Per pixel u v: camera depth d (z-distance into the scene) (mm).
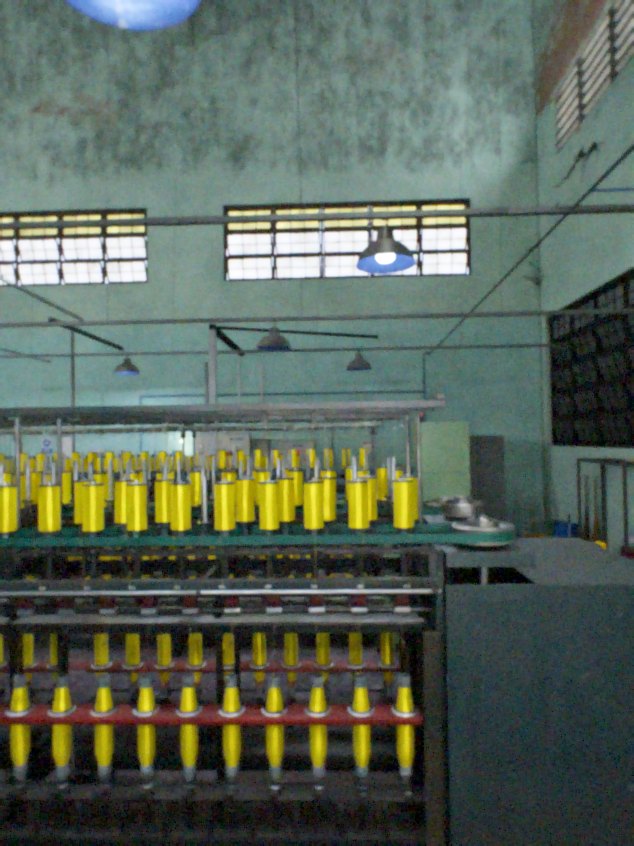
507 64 10164
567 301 8889
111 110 10391
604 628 2090
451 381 10101
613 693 2085
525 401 10052
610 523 7594
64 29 10446
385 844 2147
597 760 2083
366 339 10164
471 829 2093
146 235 10413
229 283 10264
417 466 2403
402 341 10142
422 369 10122
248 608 2272
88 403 10312
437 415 10099
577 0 8353
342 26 10275
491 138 10151
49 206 10398
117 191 10361
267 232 10342
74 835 2192
